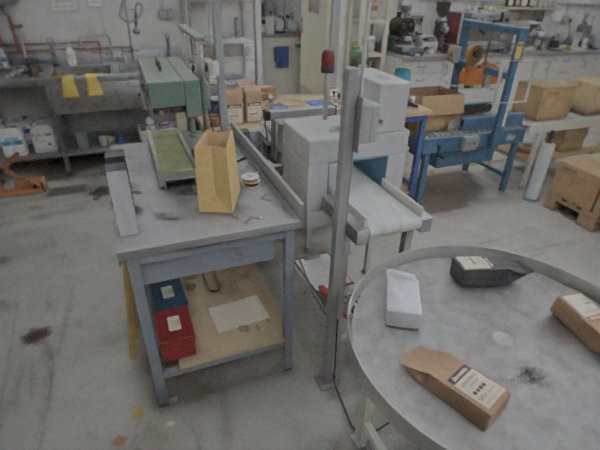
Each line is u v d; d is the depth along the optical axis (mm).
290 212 1700
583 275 2837
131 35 4178
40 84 3519
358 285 1431
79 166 4185
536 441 997
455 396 1044
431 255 1658
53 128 3876
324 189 1787
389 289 1372
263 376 2063
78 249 2949
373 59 5257
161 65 1932
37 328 2292
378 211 1674
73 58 3978
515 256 1613
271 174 1894
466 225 3375
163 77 1714
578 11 6054
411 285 1395
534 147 3780
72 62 3986
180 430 1806
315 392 1991
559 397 1106
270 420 1860
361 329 1306
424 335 1290
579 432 1019
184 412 1881
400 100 1711
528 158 3953
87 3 3917
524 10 5711
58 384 1986
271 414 1885
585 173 3292
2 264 2776
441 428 1023
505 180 3805
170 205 1726
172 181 1859
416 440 990
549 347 1258
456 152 3521
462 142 3373
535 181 3683
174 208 1706
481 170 4356
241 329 2023
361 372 1131
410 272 1564
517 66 3166
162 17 4150
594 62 5822
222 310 2132
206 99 1787
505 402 1034
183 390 1981
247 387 2006
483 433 1013
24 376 2018
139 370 2072
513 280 1494
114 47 4130
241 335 1989
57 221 3267
